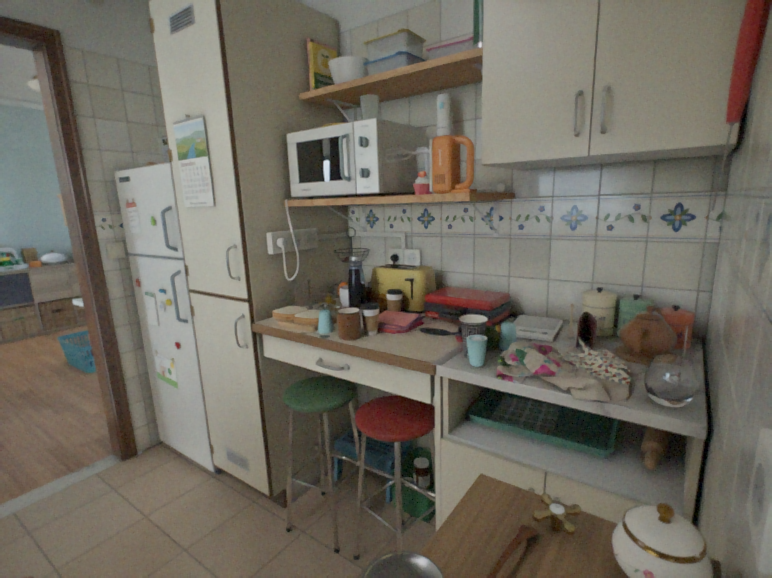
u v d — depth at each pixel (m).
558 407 1.349
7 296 4.435
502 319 1.569
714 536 0.639
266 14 1.548
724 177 1.193
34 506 1.952
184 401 2.110
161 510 1.899
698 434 0.821
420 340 1.366
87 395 3.118
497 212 1.590
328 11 1.879
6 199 4.651
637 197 1.326
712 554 0.637
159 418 2.332
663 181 1.278
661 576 0.442
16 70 3.668
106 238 2.112
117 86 2.084
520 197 1.540
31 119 4.756
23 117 4.698
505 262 1.621
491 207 1.611
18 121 4.667
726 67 0.902
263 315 1.677
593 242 1.426
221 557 1.633
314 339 1.430
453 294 1.553
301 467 1.944
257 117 1.561
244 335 1.676
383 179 1.455
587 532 0.564
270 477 1.796
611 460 1.081
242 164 1.530
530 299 1.593
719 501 0.631
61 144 1.922
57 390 3.223
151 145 2.242
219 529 1.776
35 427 2.675
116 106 2.090
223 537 1.732
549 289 1.544
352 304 1.674
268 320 1.666
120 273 2.181
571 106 1.089
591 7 1.021
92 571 1.589
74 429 2.634
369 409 1.494
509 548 0.518
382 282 1.732
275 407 1.777
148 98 2.206
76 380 3.403
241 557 1.630
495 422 1.232
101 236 2.093
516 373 1.066
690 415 0.852
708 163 1.208
